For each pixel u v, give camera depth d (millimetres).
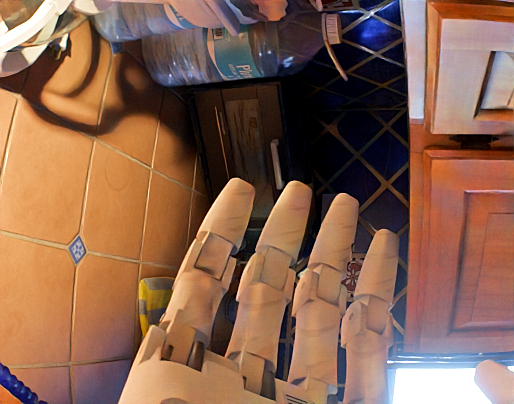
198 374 92
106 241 667
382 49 927
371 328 147
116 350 675
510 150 522
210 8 309
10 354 452
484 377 119
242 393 93
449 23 300
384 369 132
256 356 114
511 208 560
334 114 1265
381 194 1173
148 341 98
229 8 301
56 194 559
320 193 1225
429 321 701
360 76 1063
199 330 111
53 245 554
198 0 295
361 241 1160
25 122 497
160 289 772
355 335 142
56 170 558
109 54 660
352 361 135
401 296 1097
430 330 712
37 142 520
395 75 1033
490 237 588
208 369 96
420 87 455
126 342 704
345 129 1246
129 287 723
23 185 498
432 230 608
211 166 945
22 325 481
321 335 131
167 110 845
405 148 1181
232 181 149
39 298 518
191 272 125
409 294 708
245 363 110
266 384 106
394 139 1196
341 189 1208
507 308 646
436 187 571
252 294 131
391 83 1078
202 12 310
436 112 463
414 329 748
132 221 737
